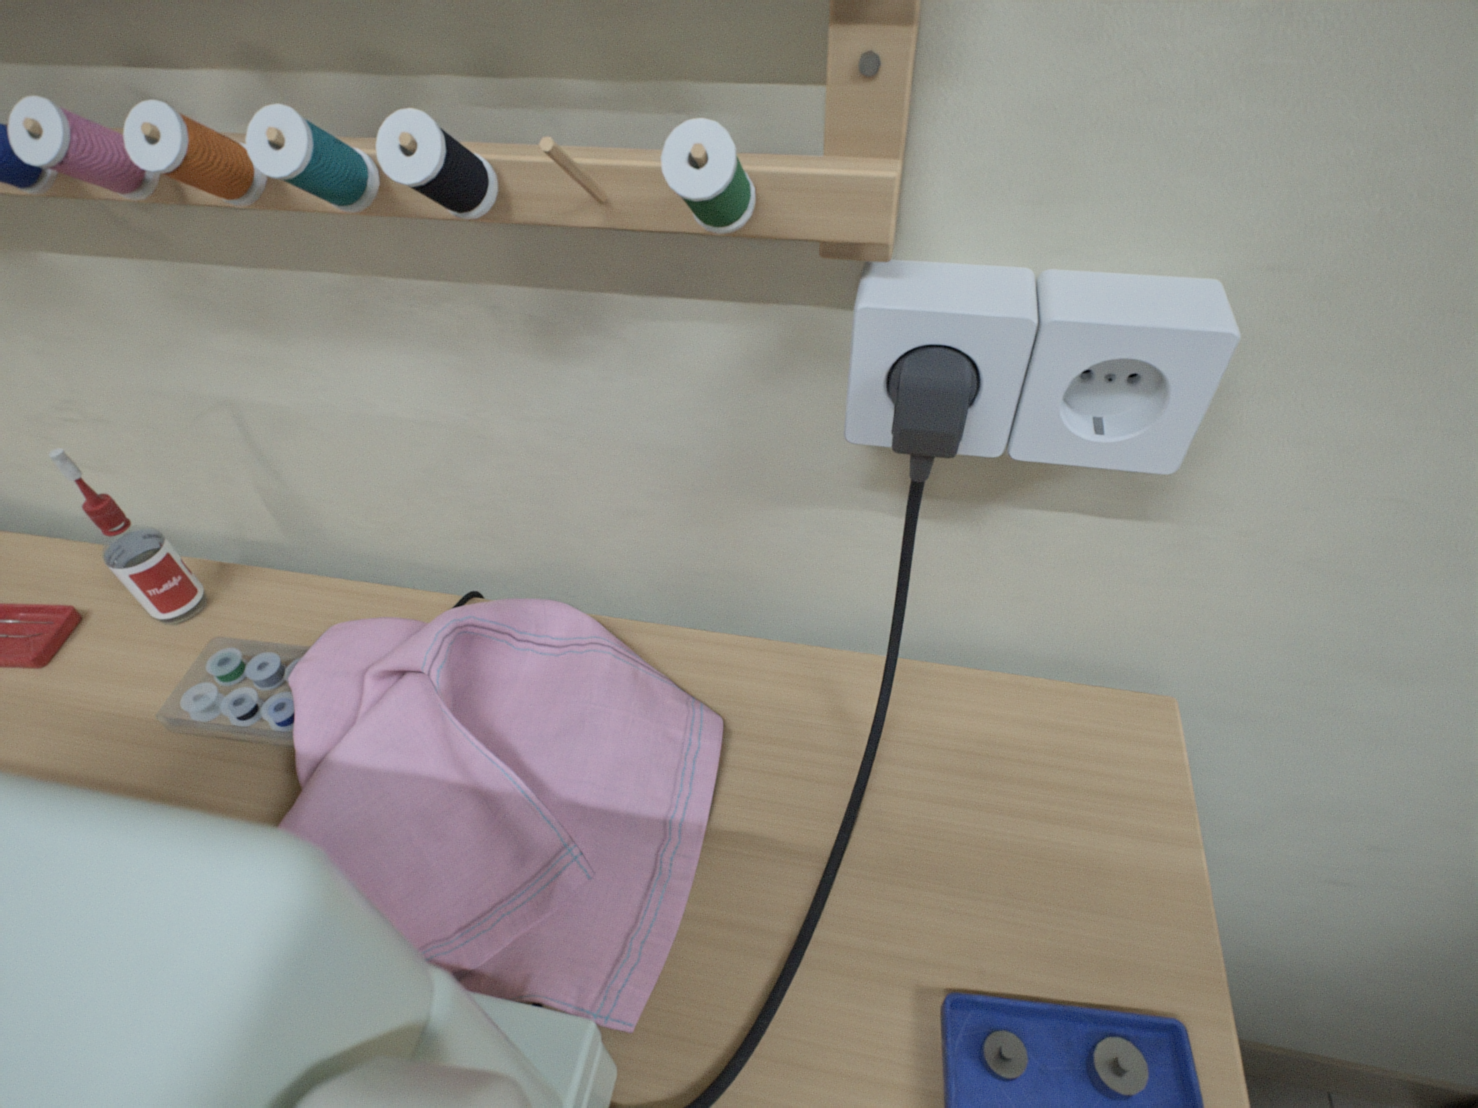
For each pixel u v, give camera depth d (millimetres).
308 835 412
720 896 409
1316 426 370
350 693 463
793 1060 360
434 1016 178
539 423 467
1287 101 285
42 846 129
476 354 440
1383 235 309
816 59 305
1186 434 344
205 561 584
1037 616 497
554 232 379
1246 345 350
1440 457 369
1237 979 813
